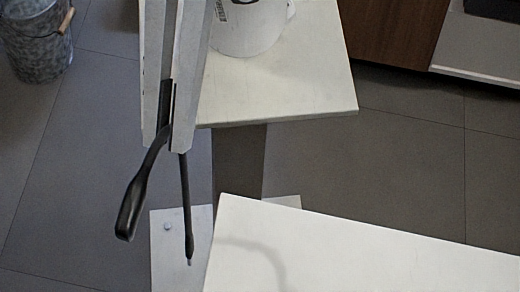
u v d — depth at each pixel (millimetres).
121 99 2118
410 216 1976
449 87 2212
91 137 2046
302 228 892
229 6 1011
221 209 899
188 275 1836
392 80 2213
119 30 2251
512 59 2044
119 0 2315
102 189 1963
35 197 1939
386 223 1960
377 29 2018
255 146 1278
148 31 376
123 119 2083
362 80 2206
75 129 2056
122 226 338
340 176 2028
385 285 860
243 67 1058
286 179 2013
